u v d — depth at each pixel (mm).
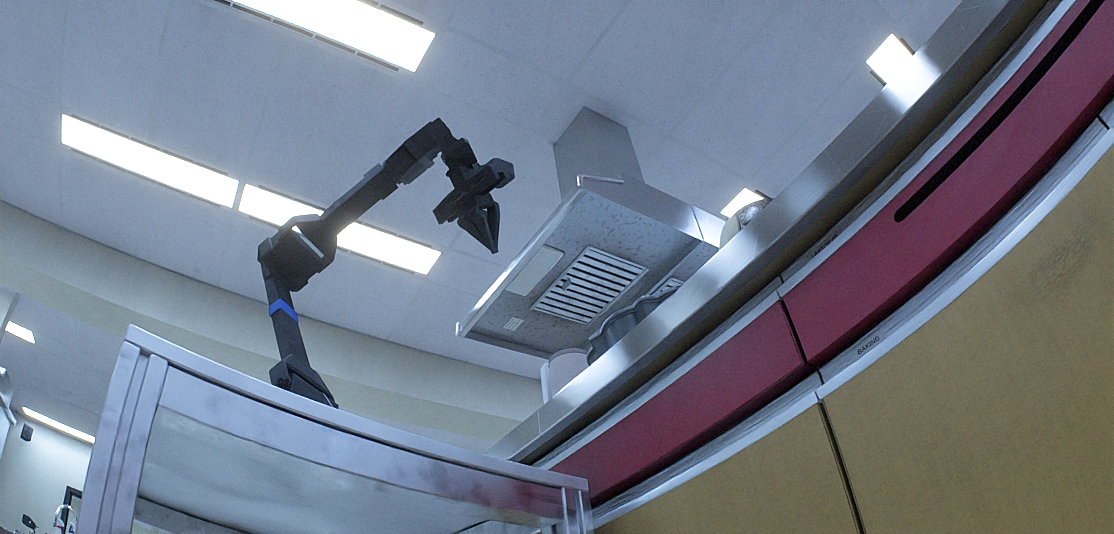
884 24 2341
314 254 929
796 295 476
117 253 2894
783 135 2795
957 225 355
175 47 2102
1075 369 241
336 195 2813
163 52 2105
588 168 2362
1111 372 216
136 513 581
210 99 2321
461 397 3759
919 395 343
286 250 883
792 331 469
